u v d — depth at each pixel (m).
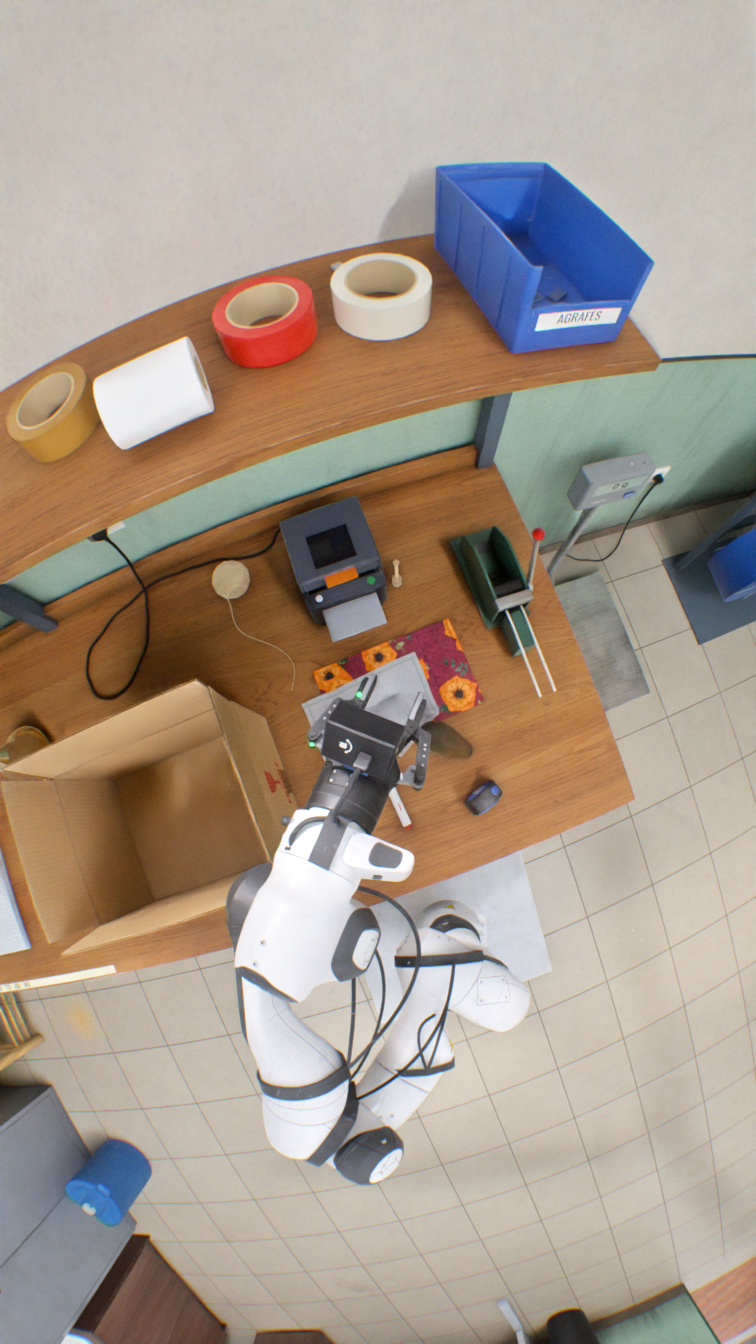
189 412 0.430
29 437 0.418
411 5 0.194
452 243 0.465
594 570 2.046
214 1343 1.171
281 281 0.447
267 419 0.467
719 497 2.014
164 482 0.456
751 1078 1.668
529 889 1.150
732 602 2.009
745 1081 1.667
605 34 0.222
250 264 0.501
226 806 1.010
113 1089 1.677
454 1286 1.482
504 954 1.125
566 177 0.457
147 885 0.975
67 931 0.671
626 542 2.069
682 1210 1.534
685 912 1.819
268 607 1.081
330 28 0.212
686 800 1.894
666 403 1.133
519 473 1.323
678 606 2.024
